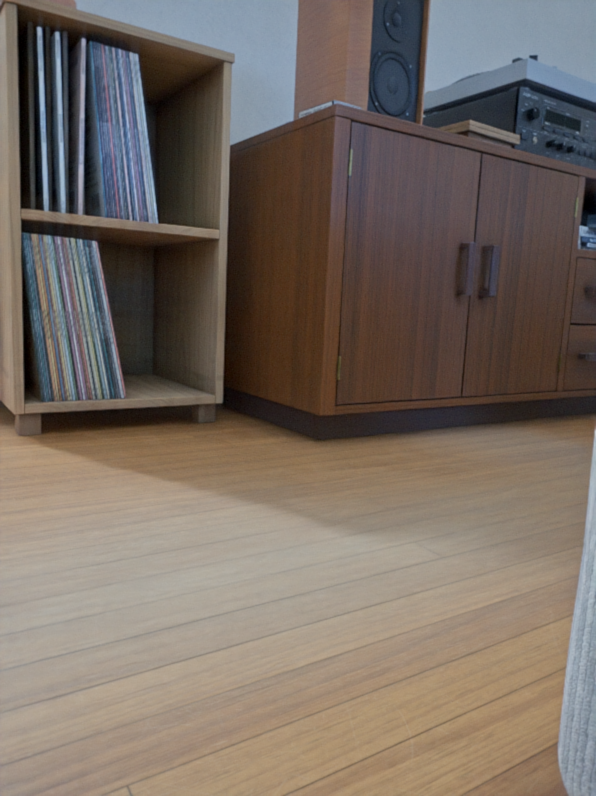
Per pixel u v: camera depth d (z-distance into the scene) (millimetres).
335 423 1291
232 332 1507
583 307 1617
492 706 447
